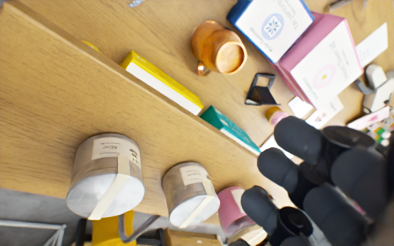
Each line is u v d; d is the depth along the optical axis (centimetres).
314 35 45.6
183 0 39.6
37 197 160.0
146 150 27.3
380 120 93.8
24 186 24.5
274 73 57.8
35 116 20.0
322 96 54.9
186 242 255.8
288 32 45.2
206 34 38.6
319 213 6.7
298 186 7.7
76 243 175.8
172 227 259.0
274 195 49.0
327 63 48.1
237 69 38.5
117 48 40.9
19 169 22.9
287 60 47.8
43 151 22.5
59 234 182.3
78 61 18.3
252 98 60.8
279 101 65.4
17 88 18.1
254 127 69.0
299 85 49.7
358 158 5.3
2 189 145.4
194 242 265.6
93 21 36.9
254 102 61.4
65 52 17.6
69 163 24.6
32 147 21.8
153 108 23.8
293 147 6.9
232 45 36.5
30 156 22.4
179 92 45.8
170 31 42.2
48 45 16.9
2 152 21.1
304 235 7.5
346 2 49.5
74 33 37.1
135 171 21.5
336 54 47.3
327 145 6.0
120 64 42.9
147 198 33.7
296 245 7.3
